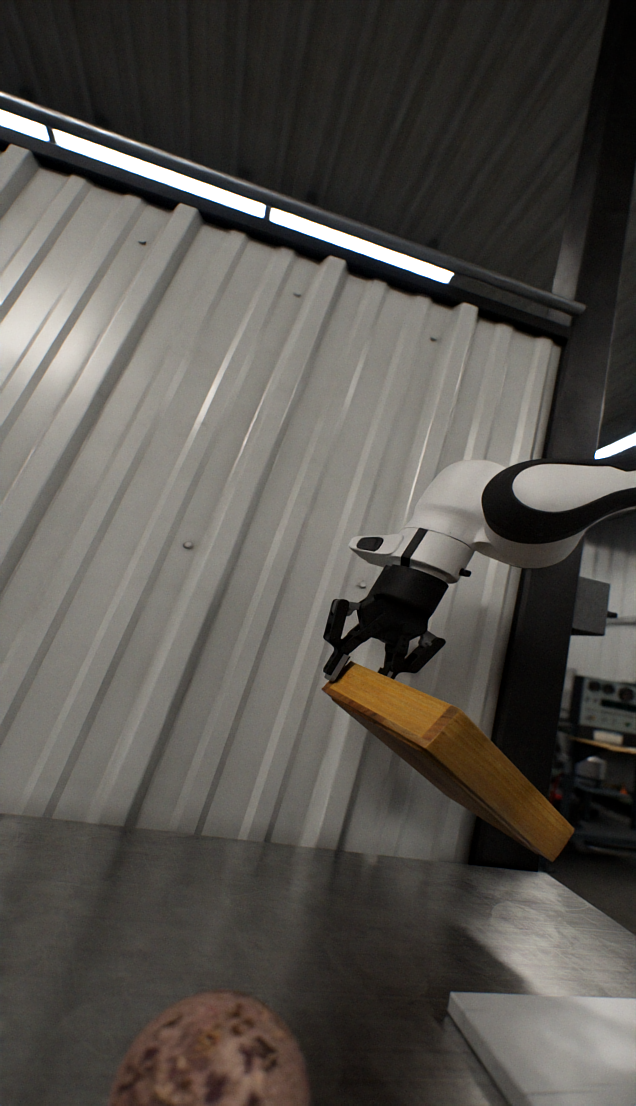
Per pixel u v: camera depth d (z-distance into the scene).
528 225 2.800
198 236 0.820
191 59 2.296
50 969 0.316
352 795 0.644
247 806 0.619
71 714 0.592
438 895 0.529
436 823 0.670
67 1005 0.290
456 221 2.840
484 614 0.765
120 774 0.576
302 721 0.657
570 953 0.459
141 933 0.370
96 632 0.627
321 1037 0.302
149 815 0.590
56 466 0.651
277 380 0.767
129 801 0.572
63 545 0.644
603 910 2.326
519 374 0.915
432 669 0.718
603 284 1.008
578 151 2.372
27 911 0.370
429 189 2.700
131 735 0.592
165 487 0.697
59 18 2.234
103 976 0.319
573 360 0.931
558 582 0.795
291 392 0.764
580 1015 0.350
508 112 2.270
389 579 0.510
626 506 0.411
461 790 0.441
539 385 0.912
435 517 0.520
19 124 2.567
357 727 0.657
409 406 0.836
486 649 0.748
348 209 2.905
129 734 0.596
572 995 0.394
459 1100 0.275
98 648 0.617
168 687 0.613
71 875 0.432
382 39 2.091
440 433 0.813
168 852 0.510
